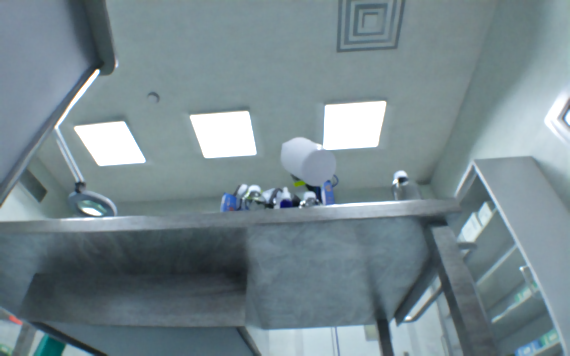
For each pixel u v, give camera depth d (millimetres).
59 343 2778
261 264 717
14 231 627
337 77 2708
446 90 2803
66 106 281
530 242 1583
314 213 601
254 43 2470
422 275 782
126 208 3934
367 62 2602
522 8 1913
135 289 729
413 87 2784
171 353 938
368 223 593
